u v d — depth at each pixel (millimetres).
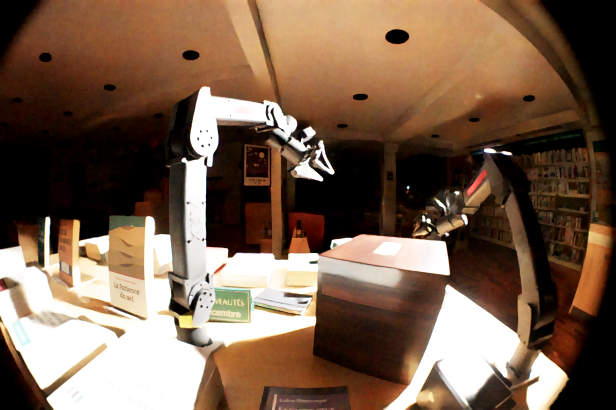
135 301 363
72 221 412
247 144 3140
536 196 1904
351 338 264
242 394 212
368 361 243
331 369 268
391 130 3629
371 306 245
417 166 6952
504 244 2785
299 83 2282
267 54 1625
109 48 1188
